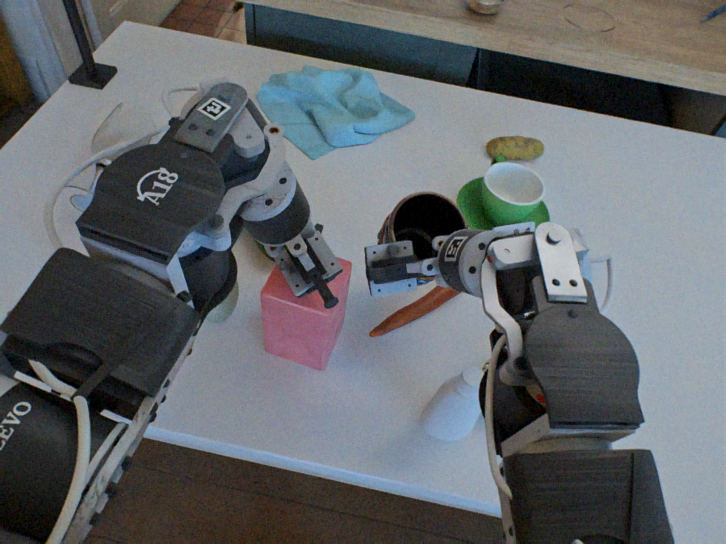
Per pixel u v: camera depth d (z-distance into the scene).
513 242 0.339
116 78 0.937
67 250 0.255
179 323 0.259
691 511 0.572
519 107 1.007
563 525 0.264
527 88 1.242
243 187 0.305
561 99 1.228
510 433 0.348
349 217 0.787
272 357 0.634
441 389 0.524
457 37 0.992
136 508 1.249
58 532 0.196
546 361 0.289
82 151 0.816
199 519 1.248
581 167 0.915
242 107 0.318
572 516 0.265
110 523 1.224
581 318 0.306
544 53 0.985
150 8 2.415
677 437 0.623
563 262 0.325
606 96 1.255
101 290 0.252
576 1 1.075
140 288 0.258
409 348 0.660
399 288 0.480
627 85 1.295
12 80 1.936
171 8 2.609
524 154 0.885
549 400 0.278
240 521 1.254
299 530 1.255
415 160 0.882
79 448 0.213
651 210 0.864
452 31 0.985
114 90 0.916
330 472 0.573
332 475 0.580
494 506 0.559
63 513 0.198
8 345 0.239
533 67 1.302
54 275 0.248
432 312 0.697
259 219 0.393
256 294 0.687
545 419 0.284
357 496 1.315
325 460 0.566
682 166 0.945
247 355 0.632
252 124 0.320
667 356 0.692
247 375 0.617
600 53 0.965
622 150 0.956
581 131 0.979
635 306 0.738
